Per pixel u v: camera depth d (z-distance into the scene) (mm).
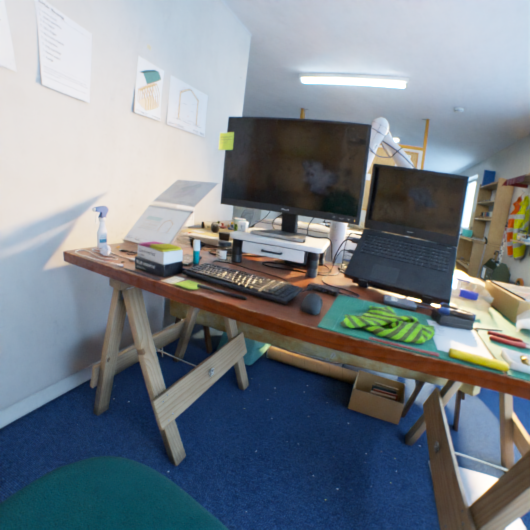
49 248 1186
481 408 1648
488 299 1118
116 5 1230
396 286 1035
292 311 786
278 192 1265
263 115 5137
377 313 796
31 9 965
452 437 1394
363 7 1784
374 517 962
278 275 1125
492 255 3883
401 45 2148
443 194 1095
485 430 1455
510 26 1728
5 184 981
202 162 2157
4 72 925
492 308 1041
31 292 1138
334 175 1174
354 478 1132
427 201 1130
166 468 1067
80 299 1385
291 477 1116
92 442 1108
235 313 778
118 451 1095
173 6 1533
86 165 1283
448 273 1018
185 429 1292
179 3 1568
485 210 4586
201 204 2254
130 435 1189
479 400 1731
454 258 1058
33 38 979
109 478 466
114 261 1010
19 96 970
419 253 1117
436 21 1783
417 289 1004
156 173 1742
